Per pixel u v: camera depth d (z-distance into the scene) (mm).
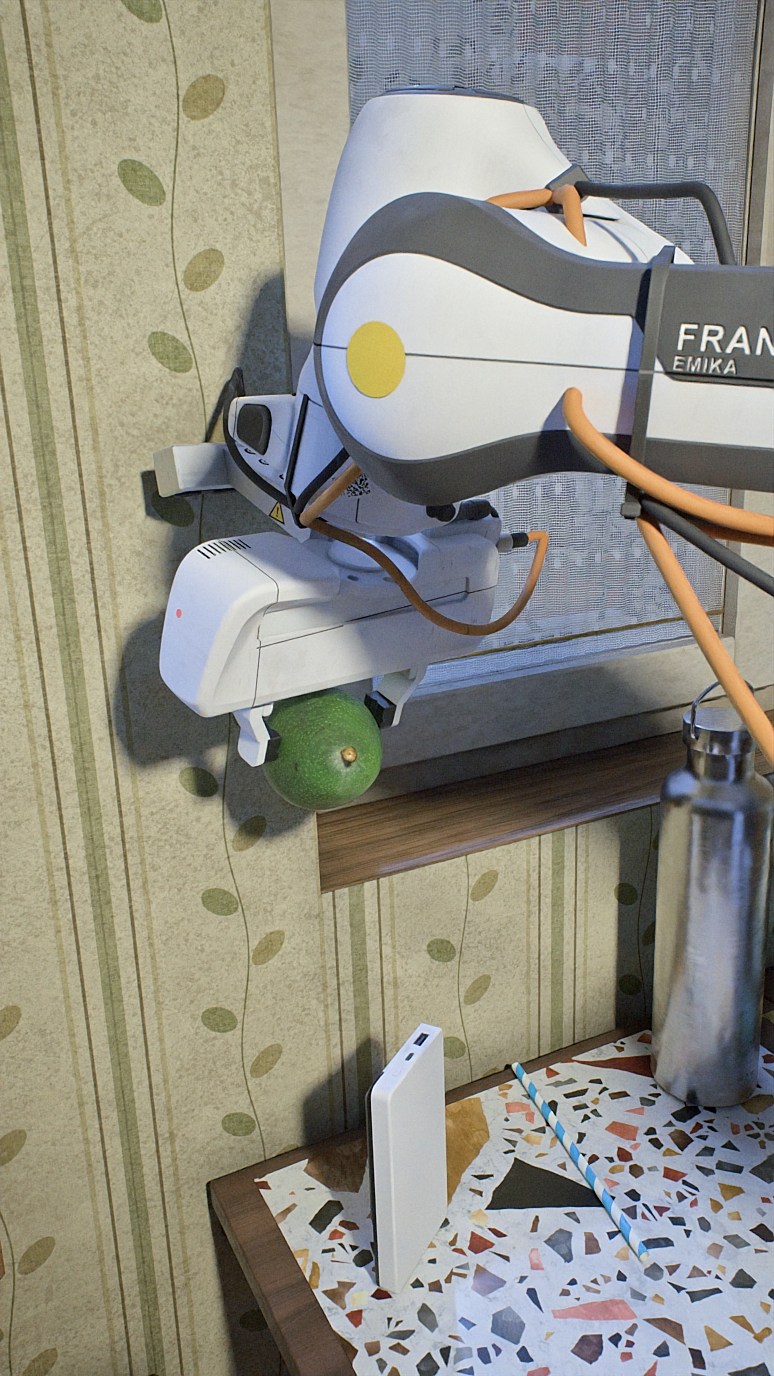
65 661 626
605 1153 763
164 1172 746
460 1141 778
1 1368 724
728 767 740
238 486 584
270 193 615
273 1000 752
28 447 588
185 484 572
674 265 305
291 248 726
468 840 818
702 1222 701
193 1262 776
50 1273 724
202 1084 742
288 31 691
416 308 329
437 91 413
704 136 878
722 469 307
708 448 306
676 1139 774
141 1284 760
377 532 501
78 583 619
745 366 293
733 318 292
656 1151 763
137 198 583
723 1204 715
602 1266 670
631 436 316
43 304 574
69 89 555
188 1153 751
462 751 897
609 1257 676
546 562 912
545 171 413
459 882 803
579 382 317
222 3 579
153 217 589
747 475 305
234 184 604
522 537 619
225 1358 811
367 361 342
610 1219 705
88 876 666
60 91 554
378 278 336
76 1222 723
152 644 648
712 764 743
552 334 316
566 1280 660
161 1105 731
